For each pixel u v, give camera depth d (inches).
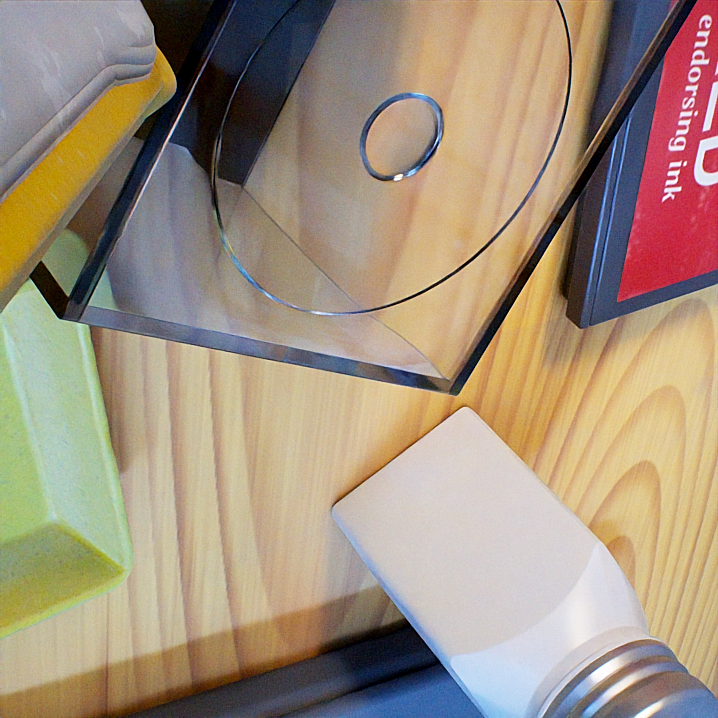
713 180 13.75
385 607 15.94
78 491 11.93
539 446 15.74
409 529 13.89
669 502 17.82
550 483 16.25
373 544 13.93
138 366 12.11
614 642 12.70
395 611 16.08
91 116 2.04
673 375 16.30
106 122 2.08
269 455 13.57
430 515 13.91
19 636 13.20
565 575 13.02
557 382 15.26
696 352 16.28
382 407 14.02
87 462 11.59
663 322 15.63
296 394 13.30
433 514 13.90
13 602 12.03
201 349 12.37
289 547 14.49
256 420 13.22
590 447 16.25
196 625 14.42
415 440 14.57
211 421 12.92
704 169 13.58
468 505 13.82
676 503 17.92
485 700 13.04
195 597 14.17
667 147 13.13
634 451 16.77
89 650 13.80
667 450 17.12
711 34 12.59
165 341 12.11
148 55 2.39
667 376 16.25
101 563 12.31
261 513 13.98
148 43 2.40
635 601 13.29
